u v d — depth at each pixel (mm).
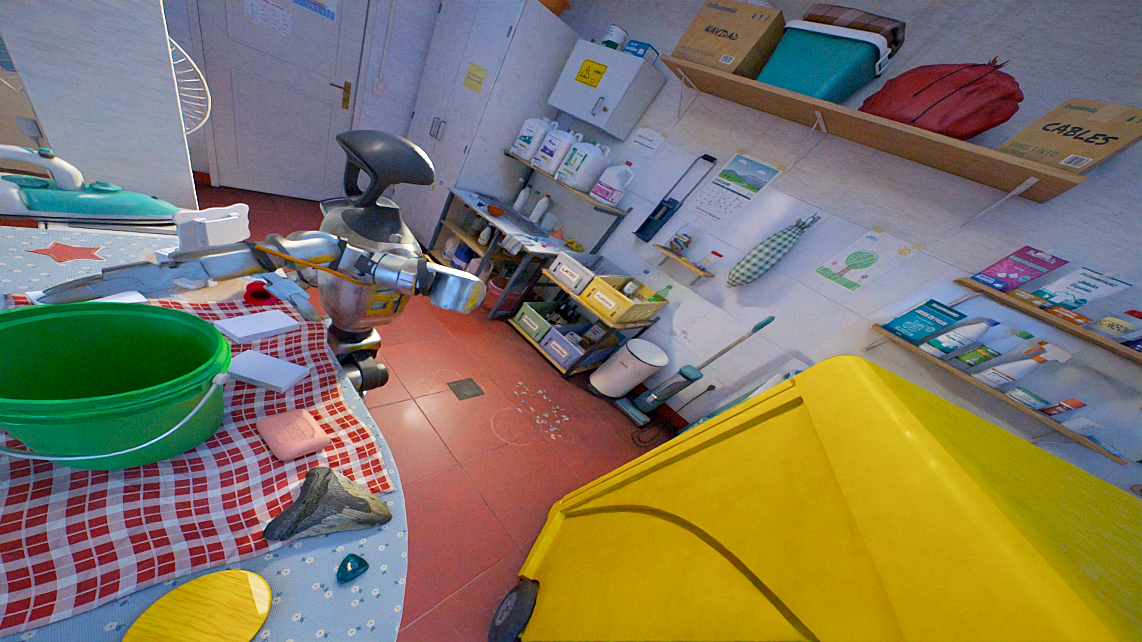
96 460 364
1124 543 397
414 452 1382
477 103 2096
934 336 1406
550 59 2038
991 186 1234
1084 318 1081
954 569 317
